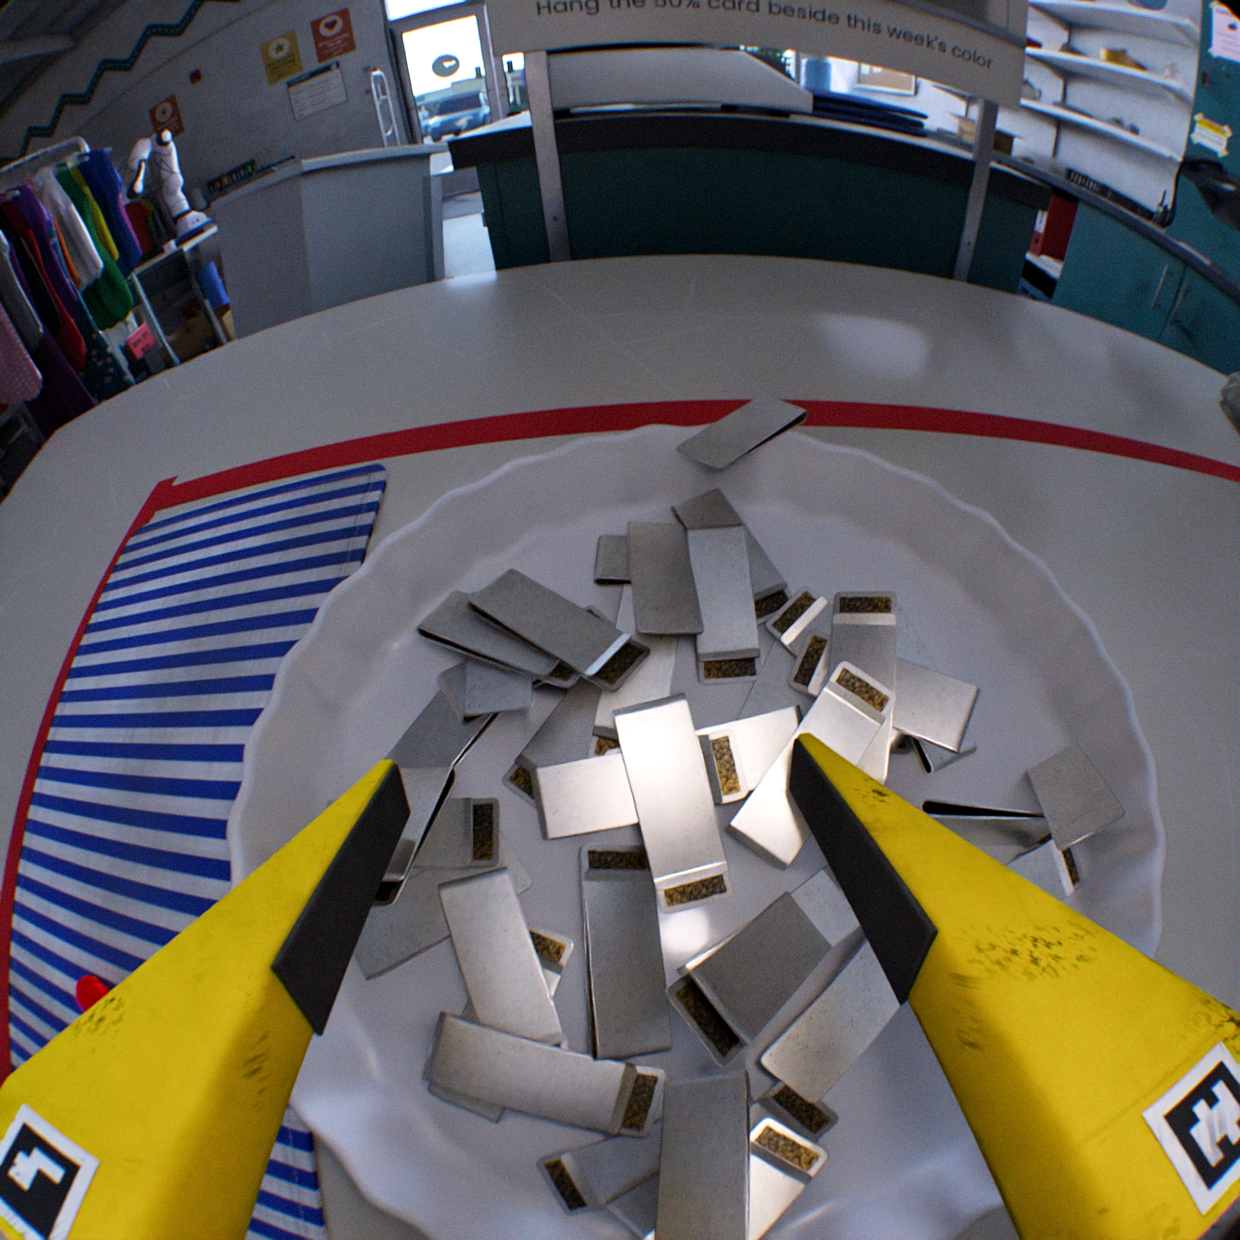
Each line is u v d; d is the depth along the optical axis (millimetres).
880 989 107
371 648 180
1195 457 249
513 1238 69
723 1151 79
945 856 74
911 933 66
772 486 208
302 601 209
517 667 159
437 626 171
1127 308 1031
